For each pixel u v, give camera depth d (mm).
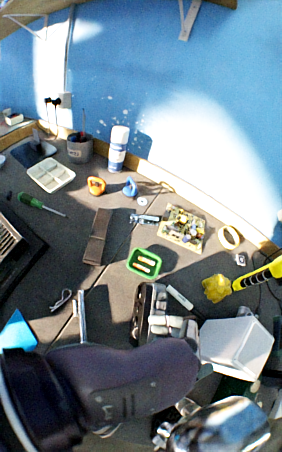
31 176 425
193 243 441
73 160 519
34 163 475
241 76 213
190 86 299
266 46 112
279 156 300
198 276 396
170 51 238
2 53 285
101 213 412
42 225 369
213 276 387
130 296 330
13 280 255
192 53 221
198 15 121
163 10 133
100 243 365
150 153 528
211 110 324
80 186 475
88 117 517
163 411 165
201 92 299
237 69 204
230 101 279
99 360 55
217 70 232
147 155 540
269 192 389
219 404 68
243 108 274
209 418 51
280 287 436
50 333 237
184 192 548
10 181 418
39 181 444
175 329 155
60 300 280
